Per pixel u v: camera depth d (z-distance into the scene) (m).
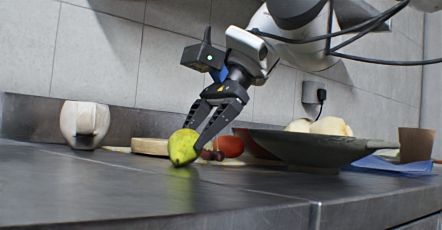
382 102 2.479
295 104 1.813
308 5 0.702
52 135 1.009
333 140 0.755
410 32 2.804
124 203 0.340
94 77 1.131
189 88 1.379
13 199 0.300
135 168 0.633
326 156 0.790
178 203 0.366
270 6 0.737
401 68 2.692
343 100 2.121
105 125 0.893
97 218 0.275
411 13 2.816
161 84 1.297
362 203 0.524
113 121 1.135
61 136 1.027
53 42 1.039
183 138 0.755
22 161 0.558
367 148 0.780
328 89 2.009
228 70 0.812
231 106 0.750
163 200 0.374
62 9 1.050
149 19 1.251
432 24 2.982
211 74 0.812
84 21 1.098
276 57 0.822
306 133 0.757
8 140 0.930
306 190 0.539
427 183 0.775
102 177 0.487
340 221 0.484
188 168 0.714
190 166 0.757
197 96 1.406
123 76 1.197
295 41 0.751
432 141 1.183
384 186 0.663
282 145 0.796
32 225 0.237
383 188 0.631
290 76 1.778
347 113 2.158
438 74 2.939
